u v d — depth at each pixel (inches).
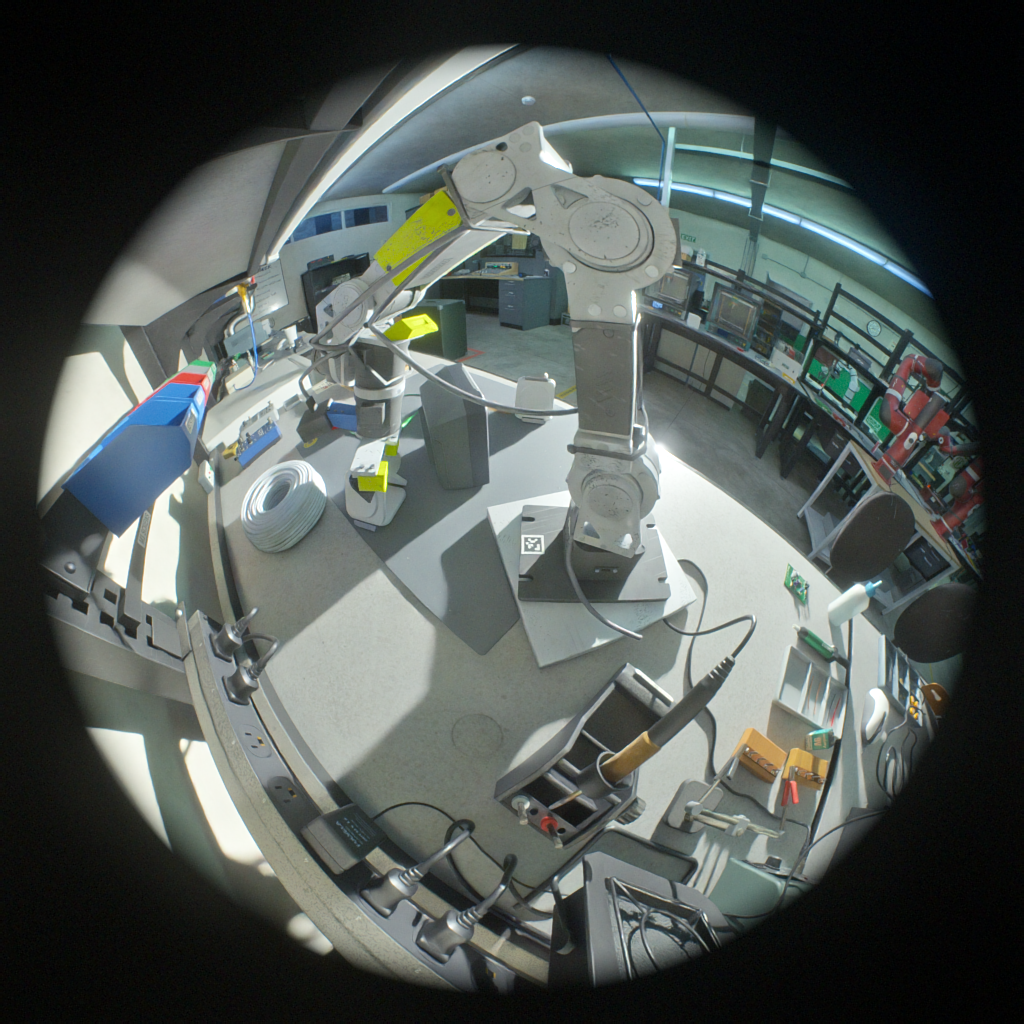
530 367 97.19
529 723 9.83
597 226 3.40
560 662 11.50
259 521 12.97
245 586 12.49
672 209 100.65
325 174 3.26
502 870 4.98
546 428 21.18
